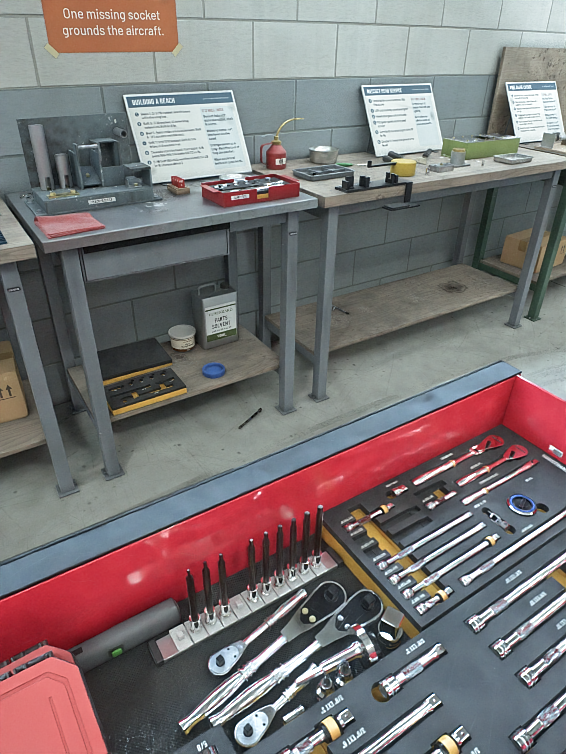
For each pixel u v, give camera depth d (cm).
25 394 200.6
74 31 173.3
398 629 53.2
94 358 170.0
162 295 235.6
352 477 66.7
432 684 49.0
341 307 268.2
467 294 284.3
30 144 166.5
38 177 172.1
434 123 260.4
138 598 55.5
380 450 67.3
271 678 50.8
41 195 164.5
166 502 55.5
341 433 65.5
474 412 76.0
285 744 44.6
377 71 241.9
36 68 172.5
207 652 54.5
